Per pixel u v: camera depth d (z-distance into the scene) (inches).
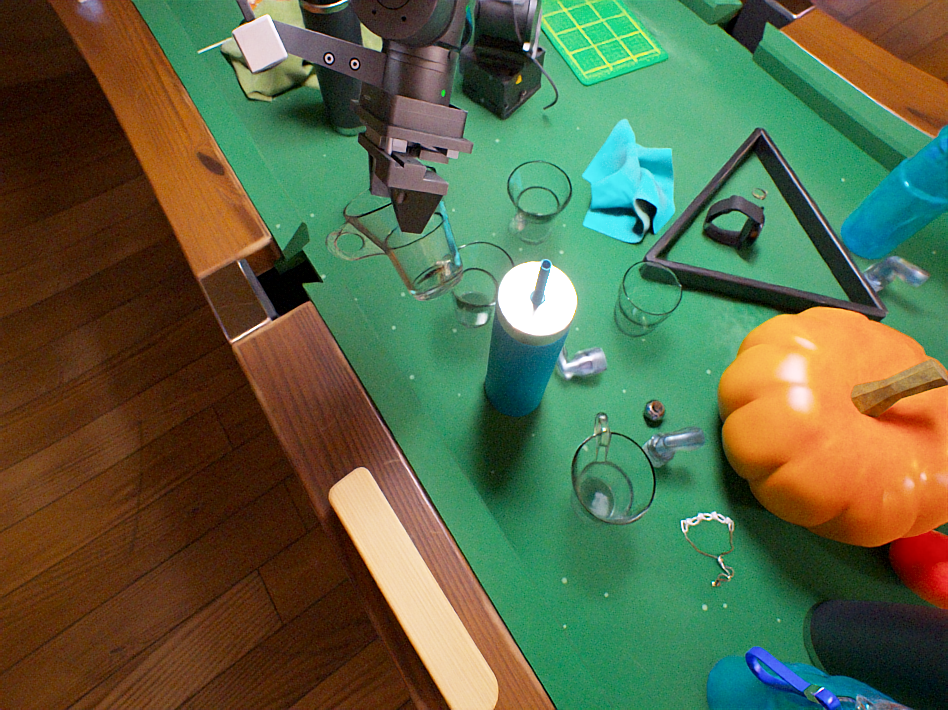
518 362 19.91
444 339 26.74
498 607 20.34
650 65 36.01
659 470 24.36
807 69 34.21
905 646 17.30
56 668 46.42
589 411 25.42
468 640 18.24
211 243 26.78
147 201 67.39
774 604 22.14
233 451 54.48
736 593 22.27
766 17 37.72
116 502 51.89
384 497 20.23
